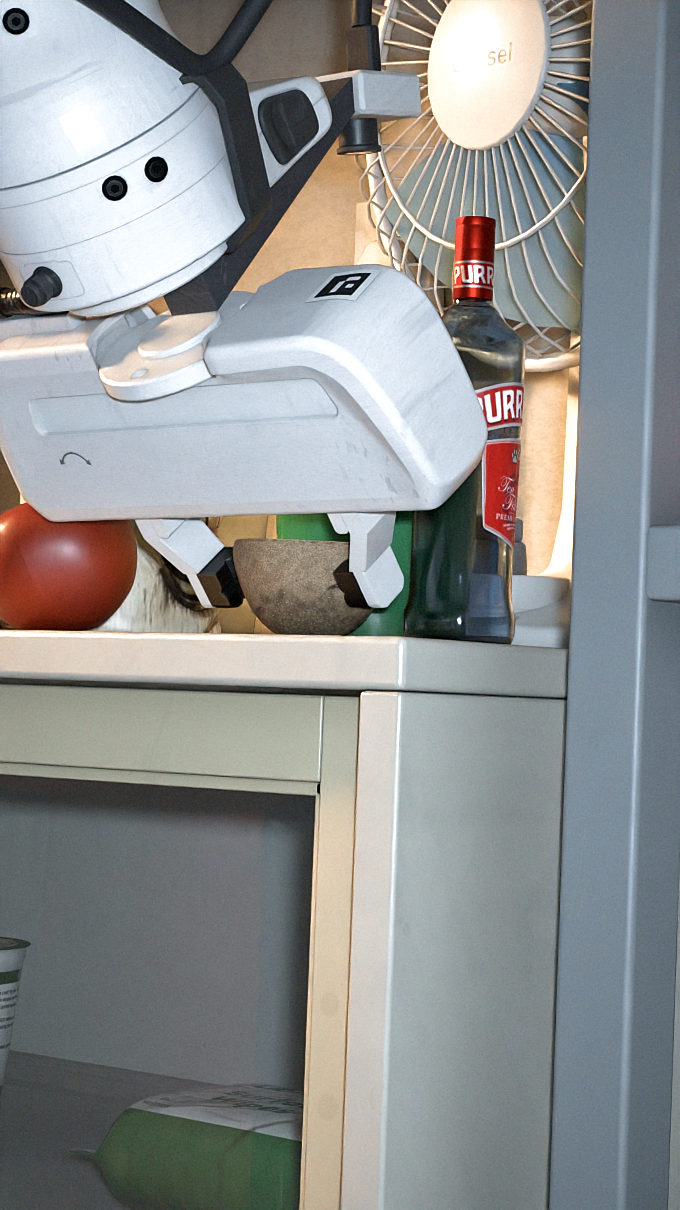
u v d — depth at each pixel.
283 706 0.913
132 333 0.931
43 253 0.855
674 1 0.869
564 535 1.200
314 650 0.879
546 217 1.133
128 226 0.845
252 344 0.854
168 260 0.853
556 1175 0.866
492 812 0.894
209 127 0.859
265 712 0.919
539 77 1.133
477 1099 0.889
